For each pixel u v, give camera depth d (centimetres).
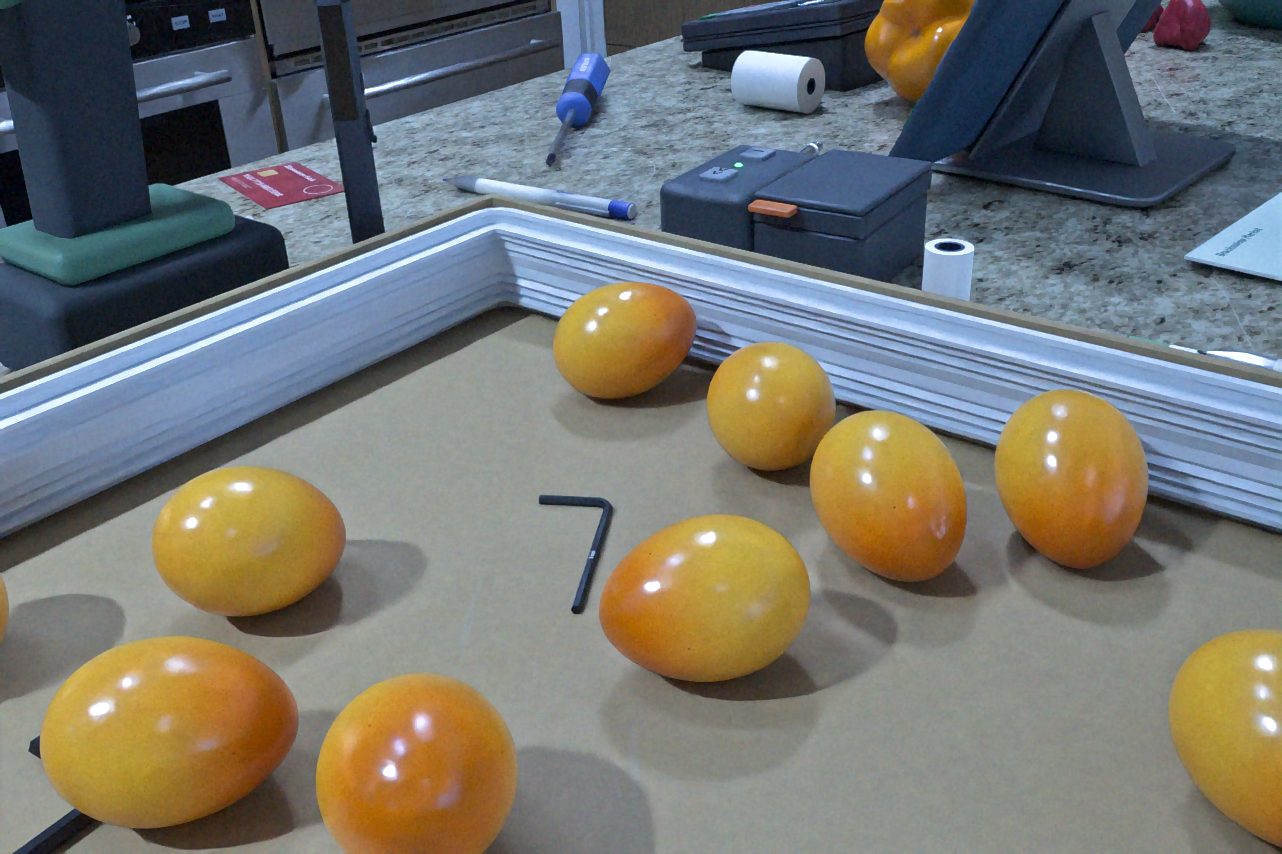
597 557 39.2
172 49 199.1
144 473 45.4
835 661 34.5
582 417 48.0
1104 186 69.3
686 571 31.6
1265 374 39.1
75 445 42.6
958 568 38.2
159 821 28.4
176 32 198.8
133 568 39.9
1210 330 53.8
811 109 89.0
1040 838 28.6
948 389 44.3
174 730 27.7
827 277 48.2
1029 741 31.4
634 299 46.9
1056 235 64.9
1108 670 33.7
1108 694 32.9
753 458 41.8
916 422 37.4
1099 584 37.2
